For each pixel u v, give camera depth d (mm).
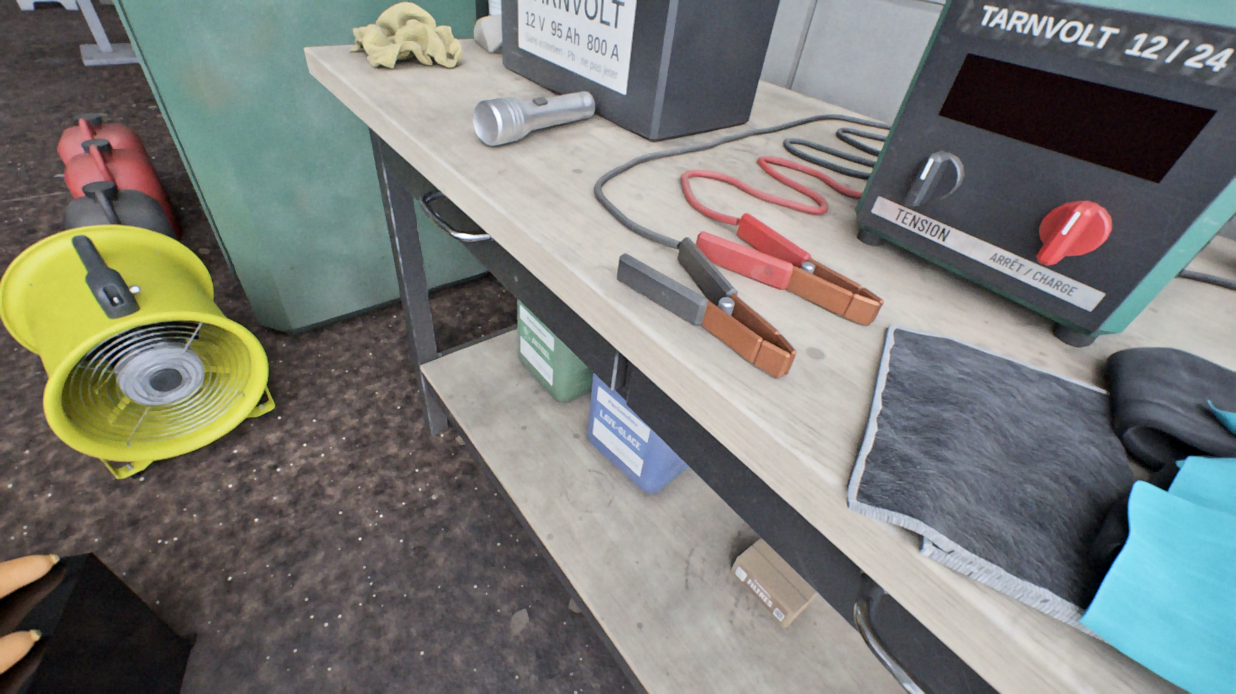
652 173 549
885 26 734
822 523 281
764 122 715
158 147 2474
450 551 1111
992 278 388
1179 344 388
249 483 1192
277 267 1370
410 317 1093
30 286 1119
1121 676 207
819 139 680
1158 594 211
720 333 341
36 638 623
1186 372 323
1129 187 316
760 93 828
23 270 1122
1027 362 356
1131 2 296
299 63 1158
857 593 329
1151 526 229
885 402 307
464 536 1139
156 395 1097
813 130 707
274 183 1258
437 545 1119
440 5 1262
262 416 1328
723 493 436
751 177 563
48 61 3257
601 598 820
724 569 873
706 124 648
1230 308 435
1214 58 275
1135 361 331
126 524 1097
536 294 586
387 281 1587
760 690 742
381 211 1455
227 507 1144
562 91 712
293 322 1480
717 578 861
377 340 1590
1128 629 205
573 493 959
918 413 300
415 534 1133
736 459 408
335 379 1455
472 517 1175
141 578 1020
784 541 396
